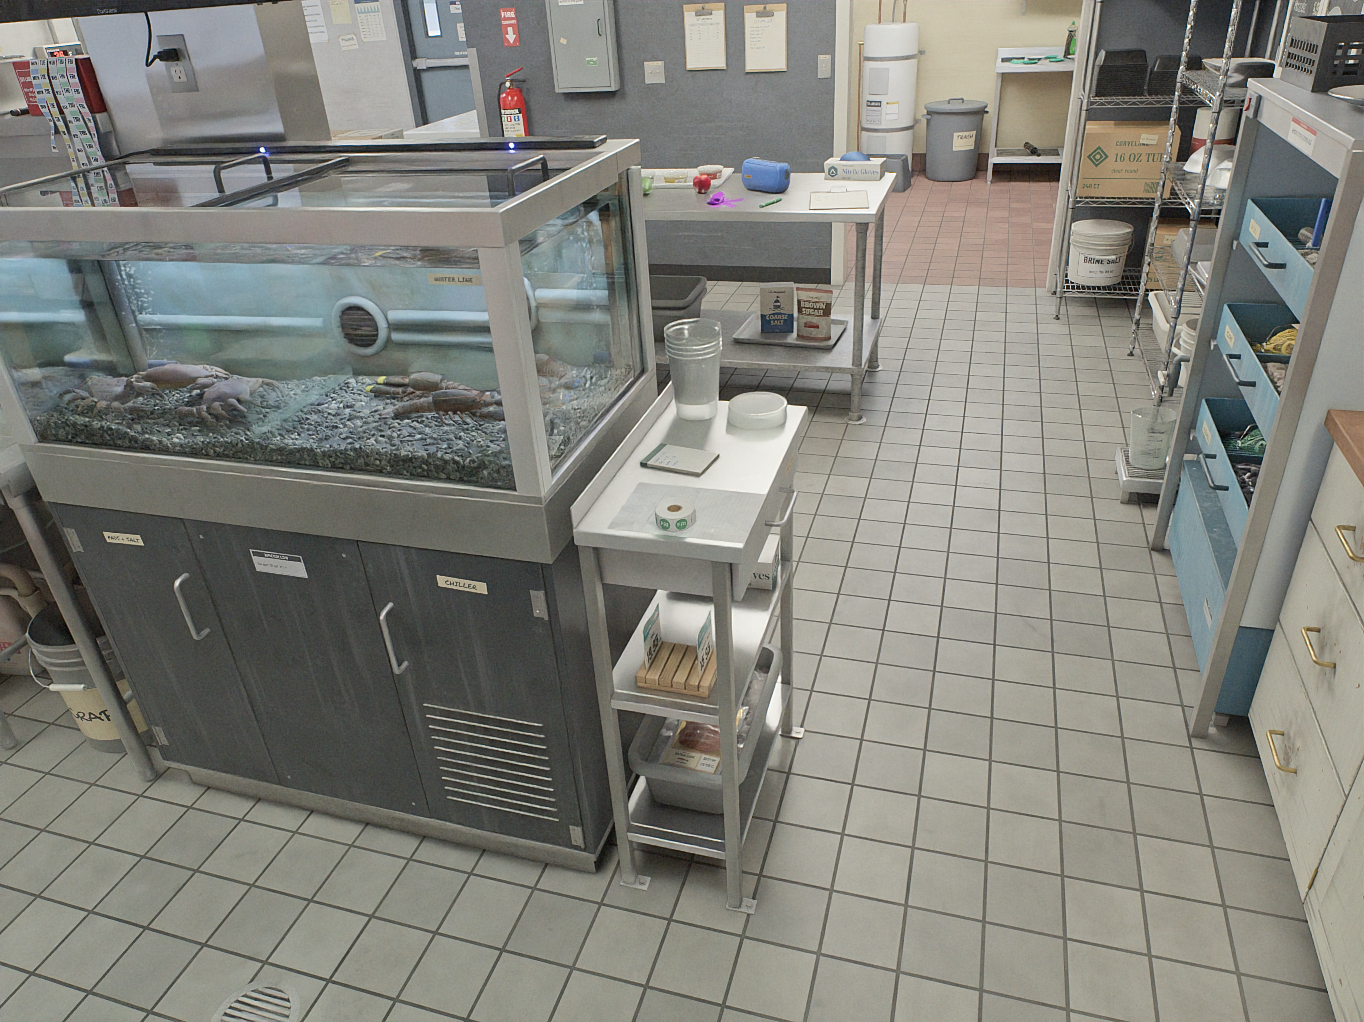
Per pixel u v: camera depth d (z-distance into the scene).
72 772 2.450
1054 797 2.188
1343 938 1.571
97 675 2.222
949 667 2.607
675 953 1.900
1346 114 1.845
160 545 1.909
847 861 2.069
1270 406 2.090
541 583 1.653
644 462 1.784
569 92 5.595
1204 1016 1.720
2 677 2.820
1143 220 5.030
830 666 2.642
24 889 2.129
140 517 1.885
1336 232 1.709
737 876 1.925
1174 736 2.330
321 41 9.551
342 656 1.913
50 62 2.085
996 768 2.276
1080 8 7.541
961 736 2.376
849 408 4.132
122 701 2.288
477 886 2.070
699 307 4.417
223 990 1.885
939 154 7.929
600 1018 1.790
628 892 2.033
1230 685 2.268
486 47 5.607
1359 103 1.867
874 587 2.957
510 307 1.397
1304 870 1.774
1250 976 1.780
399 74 9.487
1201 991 1.761
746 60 5.204
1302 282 1.958
